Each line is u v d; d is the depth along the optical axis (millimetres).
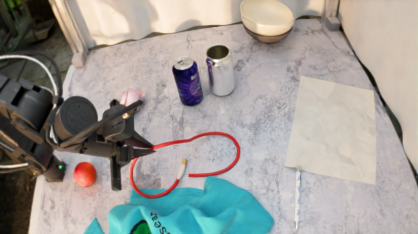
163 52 842
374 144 577
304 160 577
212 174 576
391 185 510
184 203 541
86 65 858
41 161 505
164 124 674
